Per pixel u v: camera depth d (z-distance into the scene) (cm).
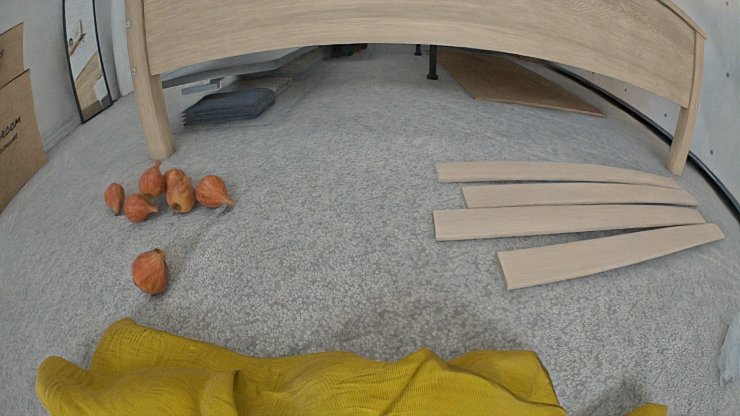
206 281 30.5
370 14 42.3
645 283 25.8
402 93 90.2
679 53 33.0
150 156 58.0
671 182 44.8
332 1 41.2
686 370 12.4
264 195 45.1
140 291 27.8
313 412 14.6
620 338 20.8
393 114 73.7
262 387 18.2
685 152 45.8
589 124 75.3
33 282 22.4
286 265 33.2
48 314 19.3
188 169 53.4
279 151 57.8
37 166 64.7
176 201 38.8
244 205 43.0
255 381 18.8
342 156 55.1
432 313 27.6
